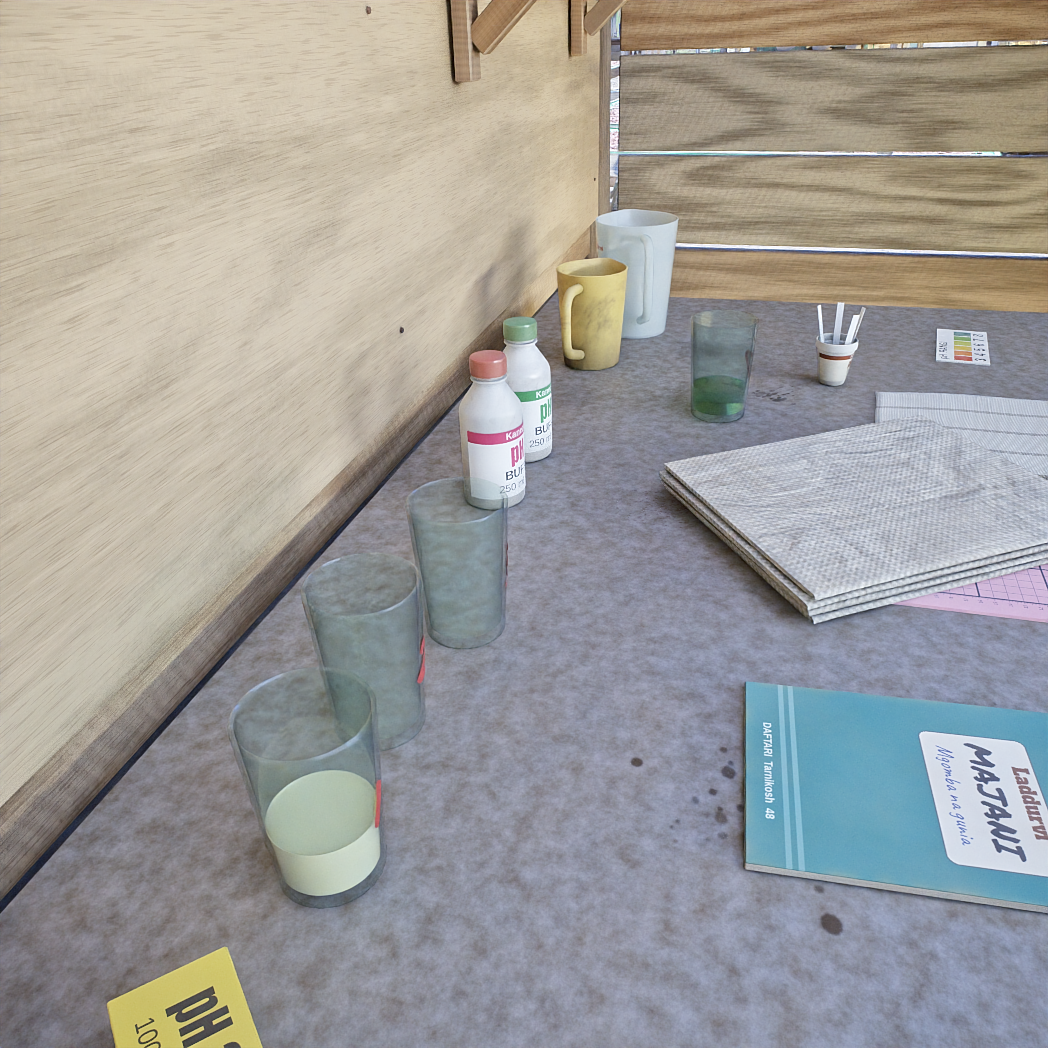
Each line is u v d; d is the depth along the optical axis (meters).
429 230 0.993
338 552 0.767
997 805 0.496
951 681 0.597
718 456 0.839
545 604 0.690
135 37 0.533
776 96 1.687
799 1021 0.402
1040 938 0.433
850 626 0.653
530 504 0.830
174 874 0.483
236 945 0.444
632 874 0.473
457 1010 0.412
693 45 1.685
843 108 1.667
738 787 0.523
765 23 1.637
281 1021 0.410
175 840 0.503
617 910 0.454
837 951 0.431
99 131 0.513
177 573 0.626
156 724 0.649
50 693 0.523
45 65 0.472
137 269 0.555
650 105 1.753
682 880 0.469
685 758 0.544
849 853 0.471
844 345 1.022
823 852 0.472
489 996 0.417
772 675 0.608
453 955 0.436
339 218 0.794
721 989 0.416
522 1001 0.414
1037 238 1.683
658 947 0.436
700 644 0.640
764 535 0.713
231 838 0.503
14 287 0.468
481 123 1.116
